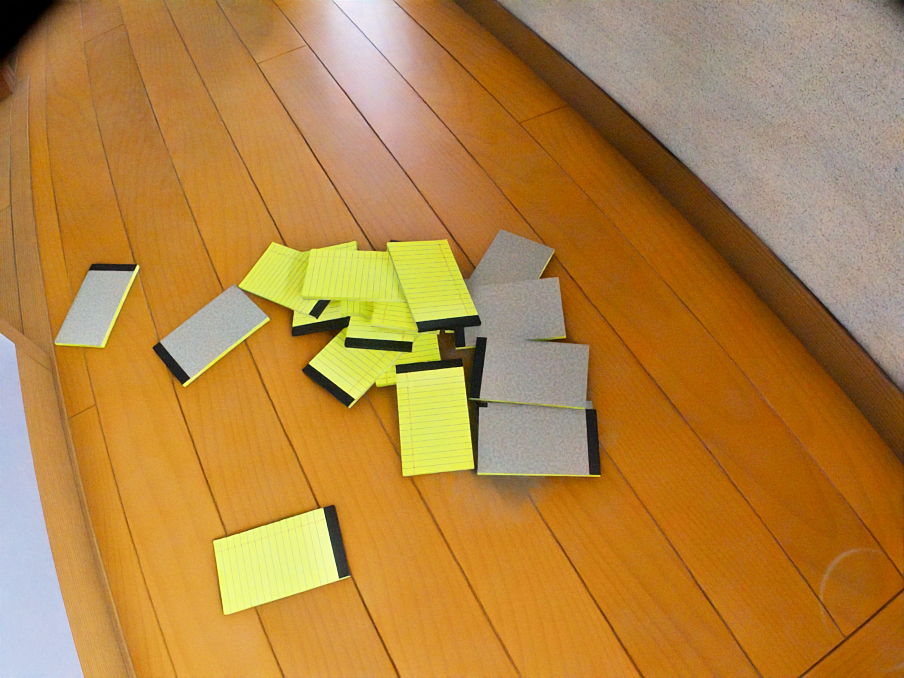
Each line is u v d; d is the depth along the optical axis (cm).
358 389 58.5
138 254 69.1
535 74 82.3
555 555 52.6
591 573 51.8
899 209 43.4
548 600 50.9
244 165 75.4
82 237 70.9
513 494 55.1
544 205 70.6
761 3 44.3
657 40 58.1
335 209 71.0
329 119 78.7
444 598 51.1
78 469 56.6
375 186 72.6
